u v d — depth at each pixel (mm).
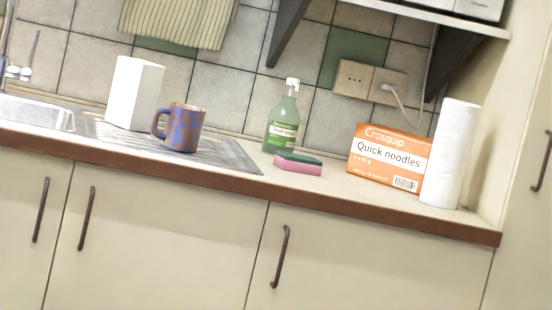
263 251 2899
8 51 3219
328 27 3443
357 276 2939
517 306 3005
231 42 3412
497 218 2999
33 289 2838
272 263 2906
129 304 2873
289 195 2863
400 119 3510
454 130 3055
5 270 2823
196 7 3310
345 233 2920
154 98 3158
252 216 2883
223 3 3323
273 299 2919
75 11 3343
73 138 2829
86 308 2861
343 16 3444
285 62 3441
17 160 2791
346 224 2917
